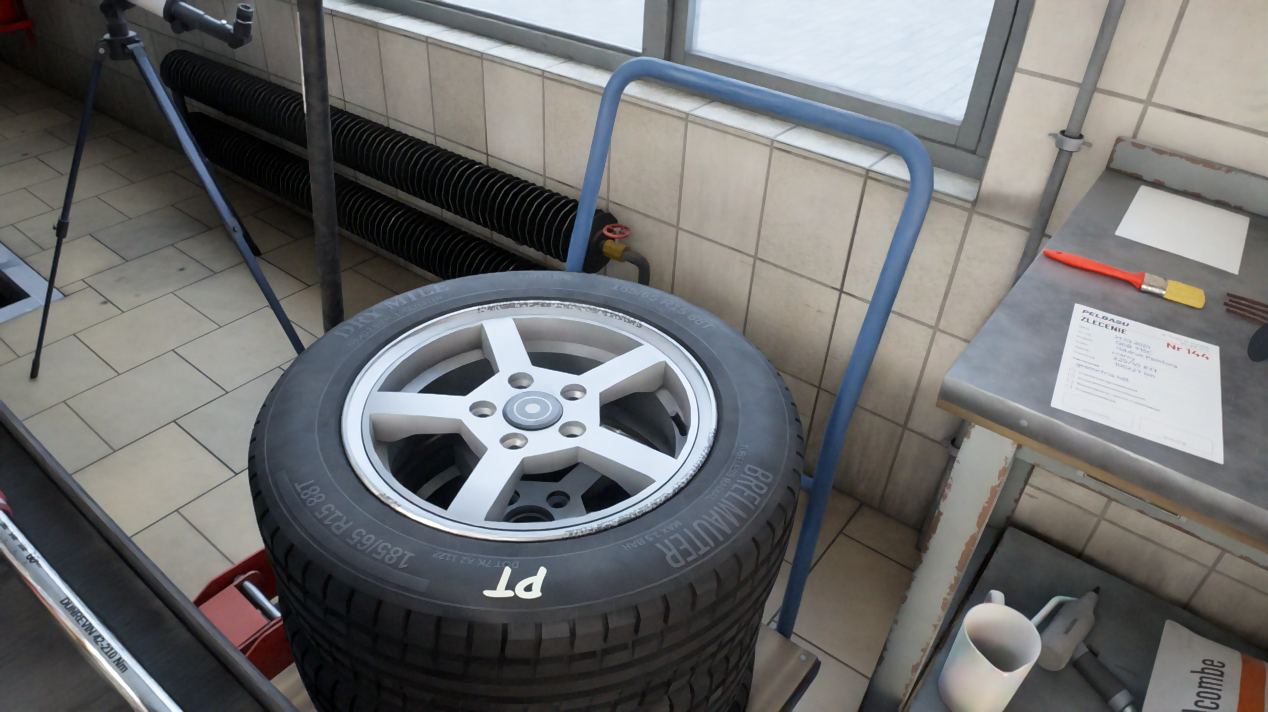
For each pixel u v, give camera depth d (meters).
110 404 2.013
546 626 0.699
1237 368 0.807
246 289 2.464
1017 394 0.755
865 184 1.514
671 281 1.925
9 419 0.672
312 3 1.022
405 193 2.420
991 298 1.461
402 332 1.022
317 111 1.093
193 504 1.765
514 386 0.990
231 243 2.684
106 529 0.586
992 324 0.849
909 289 1.555
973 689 1.152
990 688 1.125
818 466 1.146
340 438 0.867
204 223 2.789
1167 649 1.263
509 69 1.934
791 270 1.705
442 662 0.717
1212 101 1.118
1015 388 0.762
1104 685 1.218
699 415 0.936
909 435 1.706
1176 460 0.690
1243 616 1.423
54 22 3.500
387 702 0.828
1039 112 1.271
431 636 0.700
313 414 0.883
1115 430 0.719
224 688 0.509
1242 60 1.074
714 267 1.826
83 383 2.074
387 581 0.717
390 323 1.029
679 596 0.733
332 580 0.726
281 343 2.253
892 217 1.509
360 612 0.715
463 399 0.944
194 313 2.350
